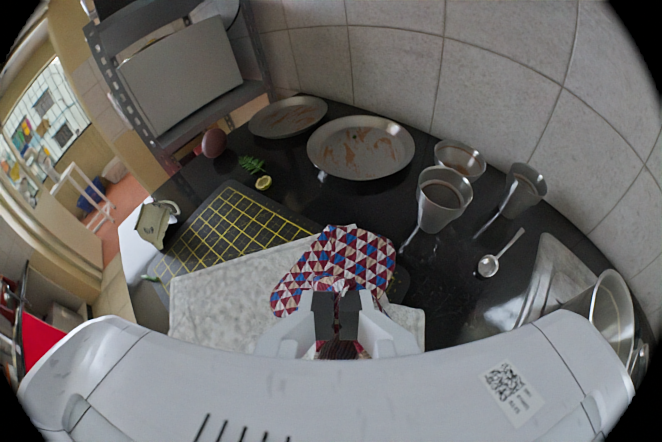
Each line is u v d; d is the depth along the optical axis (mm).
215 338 202
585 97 104
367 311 79
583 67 80
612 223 133
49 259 693
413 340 60
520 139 244
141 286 275
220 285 257
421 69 300
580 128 138
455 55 237
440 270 236
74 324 787
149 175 1279
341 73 432
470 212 275
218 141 407
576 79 102
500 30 152
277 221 309
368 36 315
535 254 215
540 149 221
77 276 983
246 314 219
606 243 154
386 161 354
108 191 2200
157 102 431
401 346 58
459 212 205
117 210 1849
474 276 223
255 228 307
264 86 578
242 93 564
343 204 314
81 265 1074
